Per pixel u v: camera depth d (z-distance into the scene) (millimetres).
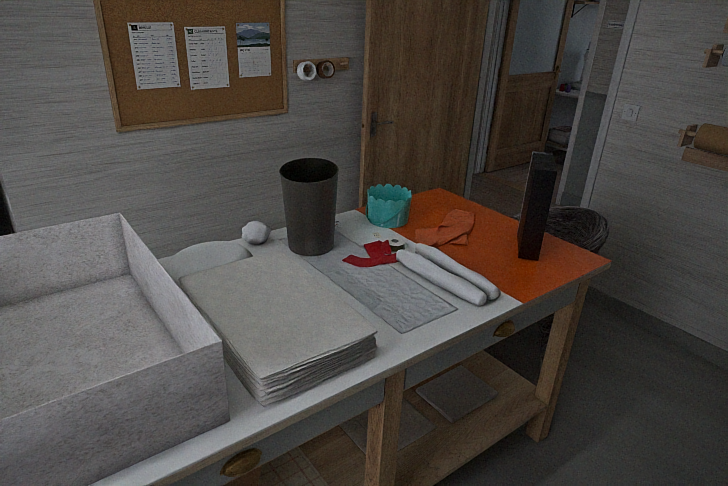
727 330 2737
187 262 1659
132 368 1279
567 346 2060
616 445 2280
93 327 1423
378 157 3363
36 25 2166
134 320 1459
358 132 3395
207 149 2820
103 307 1511
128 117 2506
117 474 1010
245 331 1292
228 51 2674
